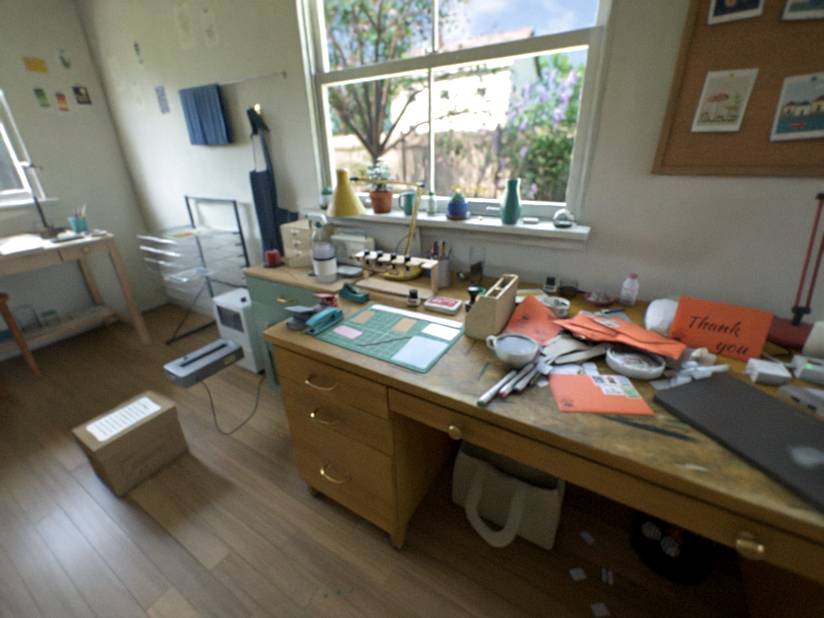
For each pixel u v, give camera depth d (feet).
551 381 2.772
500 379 2.830
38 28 7.689
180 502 4.698
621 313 3.799
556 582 3.712
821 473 1.905
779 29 2.957
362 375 3.090
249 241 7.814
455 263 5.351
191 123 7.106
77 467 5.281
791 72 3.004
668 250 3.918
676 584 3.661
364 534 4.234
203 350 5.906
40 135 8.008
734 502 1.868
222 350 5.887
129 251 9.853
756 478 1.949
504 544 3.760
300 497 4.709
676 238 3.843
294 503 4.632
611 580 3.705
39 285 8.448
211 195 7.949
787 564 1.870
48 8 7.757
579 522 4.283
